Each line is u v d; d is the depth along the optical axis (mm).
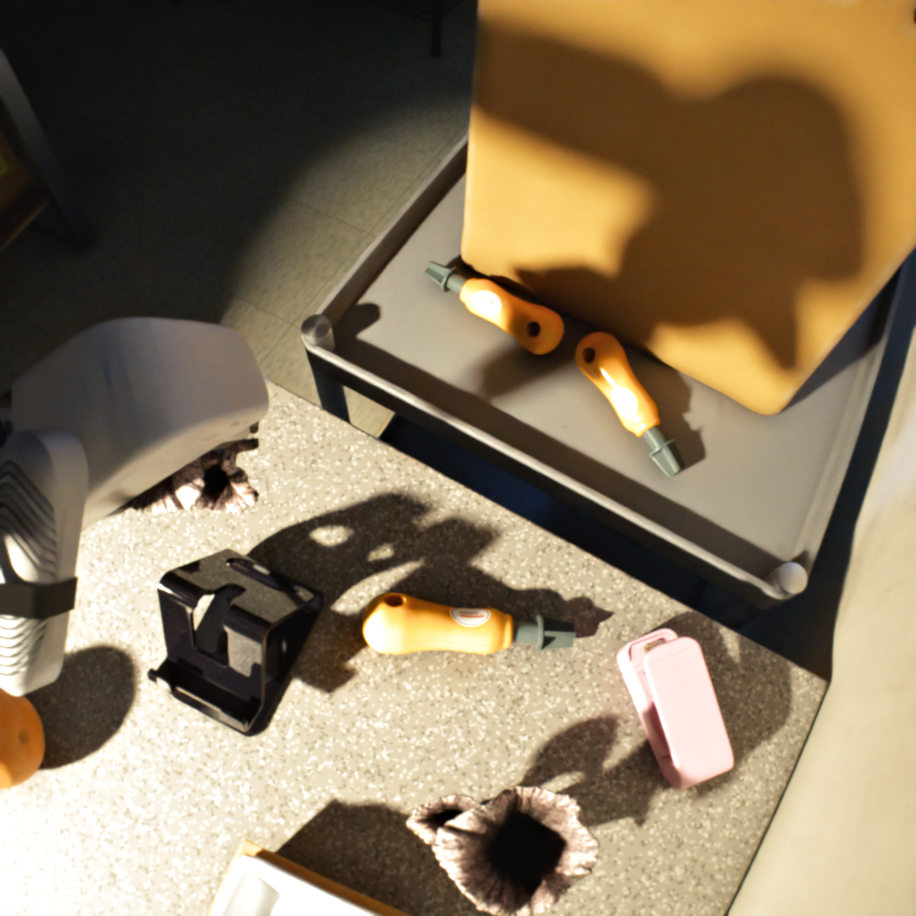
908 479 533
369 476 533
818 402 630
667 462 586
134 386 236
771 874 406
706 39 368
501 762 460
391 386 593
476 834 368
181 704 464
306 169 1828
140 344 240
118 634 480
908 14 297
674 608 503
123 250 1714
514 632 472
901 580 460
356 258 1717
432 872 431
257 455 536
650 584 922
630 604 503
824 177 402
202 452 299
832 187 404
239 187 1799
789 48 346
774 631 674
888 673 411
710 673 486
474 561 511
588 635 494
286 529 515
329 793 448
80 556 500
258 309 1653
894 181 375
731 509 587
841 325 488
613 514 569
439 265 642
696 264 520
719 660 490
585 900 426
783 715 475
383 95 1950
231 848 430
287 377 1586
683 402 623
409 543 514
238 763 452
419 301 652
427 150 1866
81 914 405
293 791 447
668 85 407
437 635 461
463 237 636
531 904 357
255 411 276
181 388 247
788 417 622
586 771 459
